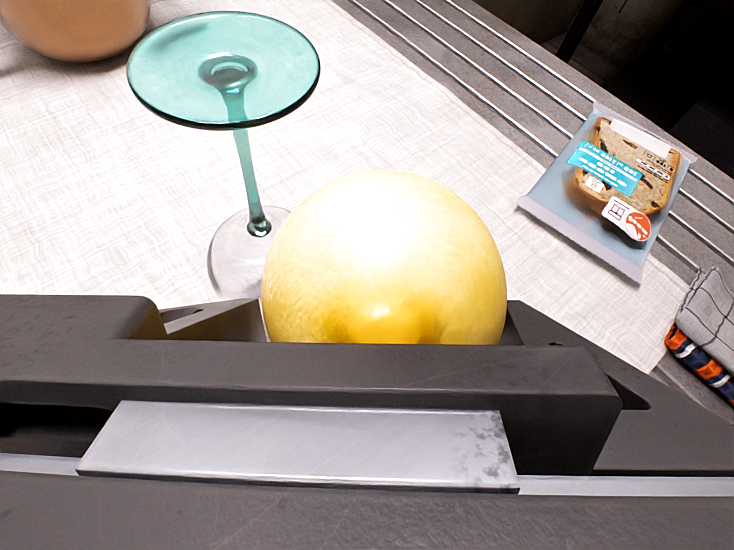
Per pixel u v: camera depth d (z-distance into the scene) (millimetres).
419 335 59
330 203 77
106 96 460
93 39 440
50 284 339
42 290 335
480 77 553
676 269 422
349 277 66
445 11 632
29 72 468
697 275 395
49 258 353
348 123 477
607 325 378
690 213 466
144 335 53
